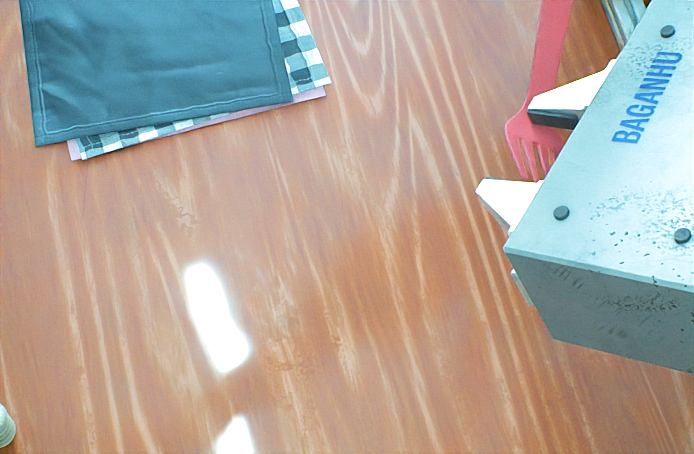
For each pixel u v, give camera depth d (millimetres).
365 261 862
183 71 920
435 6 946
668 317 510
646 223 514
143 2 945
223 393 825
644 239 510
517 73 922
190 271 860
